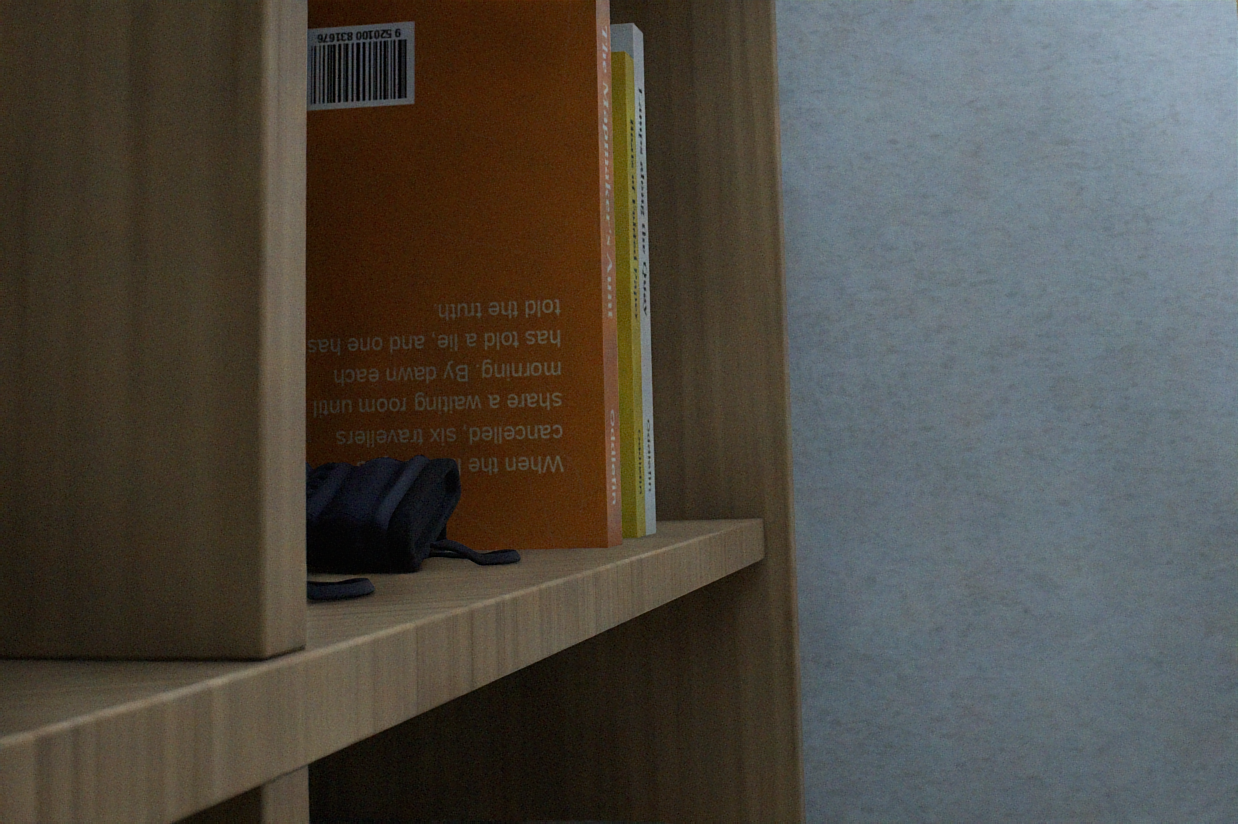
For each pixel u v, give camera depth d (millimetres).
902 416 906
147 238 289
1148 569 874
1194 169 903
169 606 279
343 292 617
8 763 199
